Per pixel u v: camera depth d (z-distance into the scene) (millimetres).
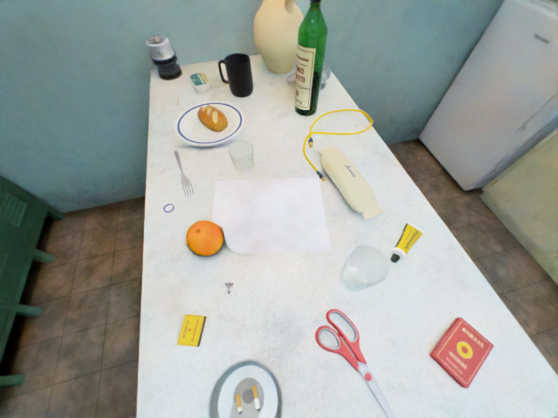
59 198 1346
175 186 601
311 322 429
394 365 393
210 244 452
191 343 399
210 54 936
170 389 379
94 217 1432
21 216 1158
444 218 1404
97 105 984
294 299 451
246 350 407
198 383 383
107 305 1160
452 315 433
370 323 427
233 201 574
